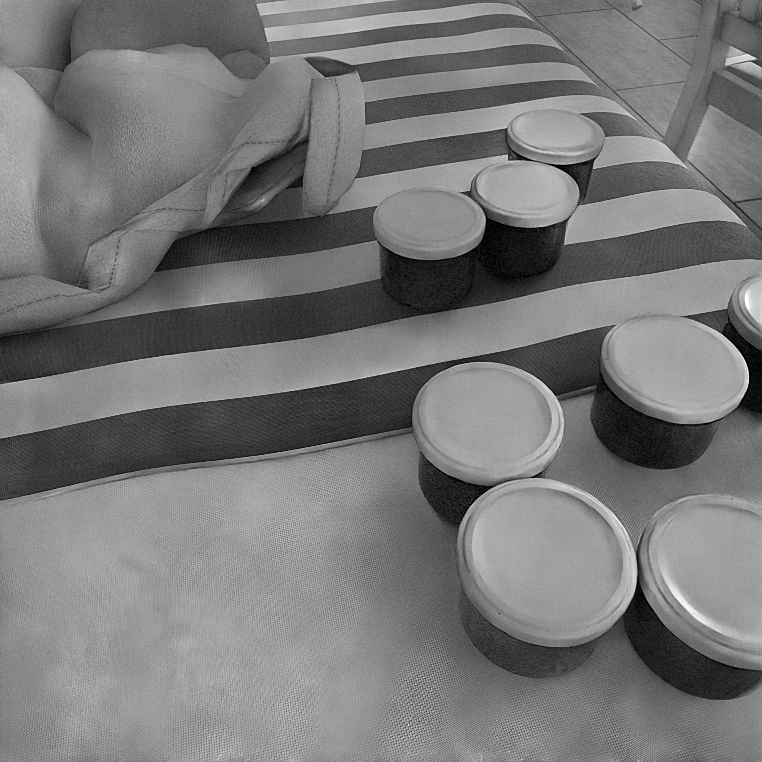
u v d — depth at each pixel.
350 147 0.572
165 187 0.546
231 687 0.353
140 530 0.417
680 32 2.239
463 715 0.342
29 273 0.495
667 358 0.412
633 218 0.627
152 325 0.543
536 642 0.303
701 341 0.421
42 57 0.666
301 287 0.572
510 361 0.506
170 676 0.357
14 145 0.470
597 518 0.337
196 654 0.365
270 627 0.374
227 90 0.661
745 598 0.307
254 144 0.527
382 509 0.425
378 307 0.553
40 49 0.666
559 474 0.442
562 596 0.310
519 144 0.589
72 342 0.531
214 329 0.538
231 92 0.666
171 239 0.558
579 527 0.334
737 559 0.320
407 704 0.346
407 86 0.835
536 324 0.534
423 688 0.351
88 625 0.376
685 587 0.311
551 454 0.366
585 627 0.300
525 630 0.301
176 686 0.354
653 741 0.333
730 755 0.328
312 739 0.335
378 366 0.505
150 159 0.531
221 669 0.359
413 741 0.334
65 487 0.436
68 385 0.498
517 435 0.373
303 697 0.349
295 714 0.343
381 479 0.440
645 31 2.255
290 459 0.453
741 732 0.334
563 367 0.501
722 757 0.327
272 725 0.340
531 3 2.449
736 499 0.344
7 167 0.464
